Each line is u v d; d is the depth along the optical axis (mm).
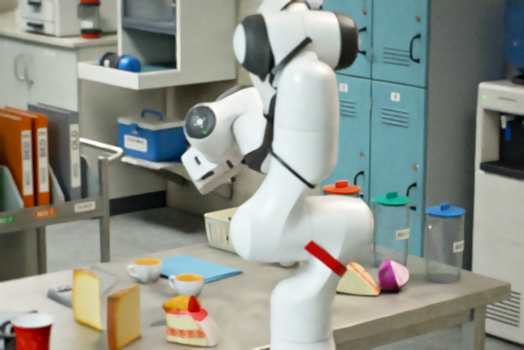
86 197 5011
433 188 6045
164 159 7446
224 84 7581
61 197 4852
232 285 3573
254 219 2659
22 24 7899
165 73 7212
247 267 3727
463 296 3515
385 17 6024
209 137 3001
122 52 7612
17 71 7996
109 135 7775
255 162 3006
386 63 6057
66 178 4921
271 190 2664
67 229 7592
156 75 7180
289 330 2722
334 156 2664
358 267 3534
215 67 7400
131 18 7495
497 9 6104
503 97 5733
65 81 7666
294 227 2667
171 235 7494
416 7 5891
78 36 7751
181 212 7965
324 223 2687
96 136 7724
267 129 2932
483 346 3655
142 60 7699
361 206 2728
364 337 3326
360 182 6270
